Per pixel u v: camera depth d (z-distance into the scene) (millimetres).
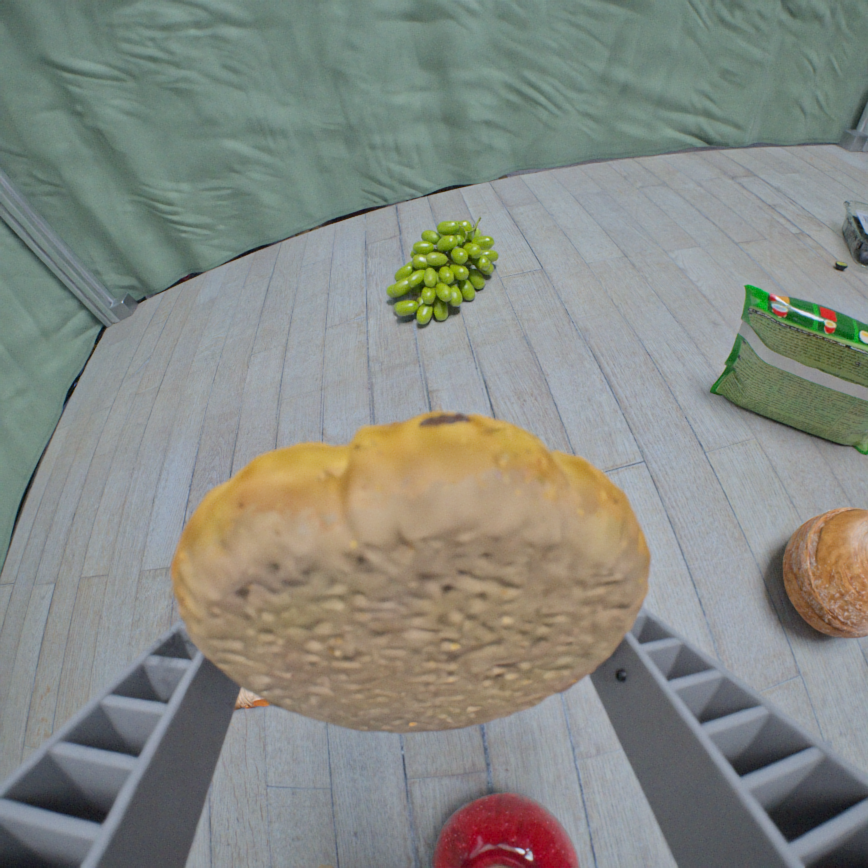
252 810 217
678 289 401
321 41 421
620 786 190
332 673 59
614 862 166
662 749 53
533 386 370
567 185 574
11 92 346
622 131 566
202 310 598
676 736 51
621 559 51
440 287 415
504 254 494
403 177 610
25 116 378
